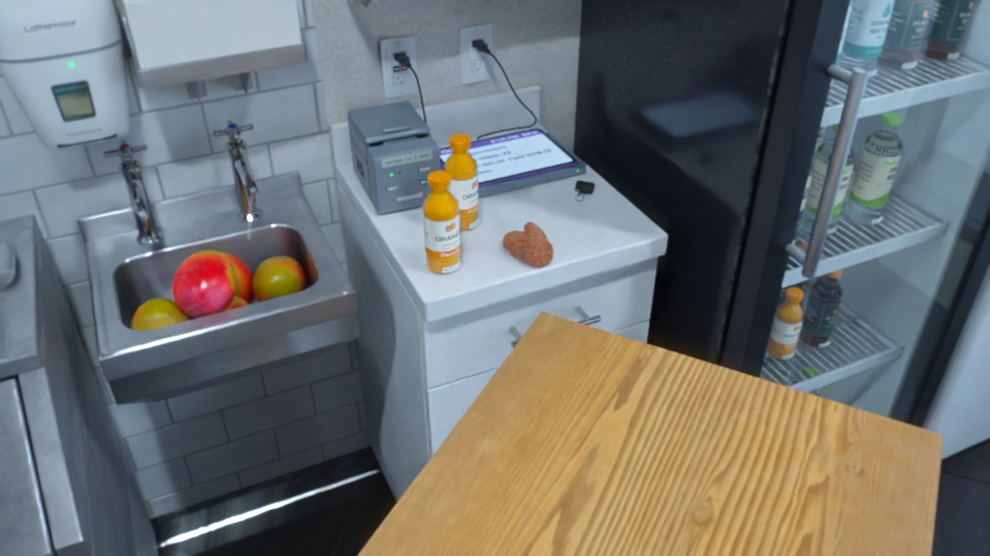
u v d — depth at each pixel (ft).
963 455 7.237
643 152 5.207
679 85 4.693
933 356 5.786
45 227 4.858
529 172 5.137
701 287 4.991
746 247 4.567
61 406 3.862
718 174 4.569
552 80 5.811
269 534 6.606
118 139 4.764
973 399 6.650
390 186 4.763
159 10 4.034
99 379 5.538
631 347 3.498
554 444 3.061
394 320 4.938
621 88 5.256
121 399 4.291
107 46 4.165
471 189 4.588
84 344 5.357
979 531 6.594
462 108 5.538
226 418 6.163
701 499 2.854
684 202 4.933
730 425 3.134
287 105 5.085
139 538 5.292
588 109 5.707
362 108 5.071
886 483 2.906
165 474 6.199
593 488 2.895
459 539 2.726
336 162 5.358
